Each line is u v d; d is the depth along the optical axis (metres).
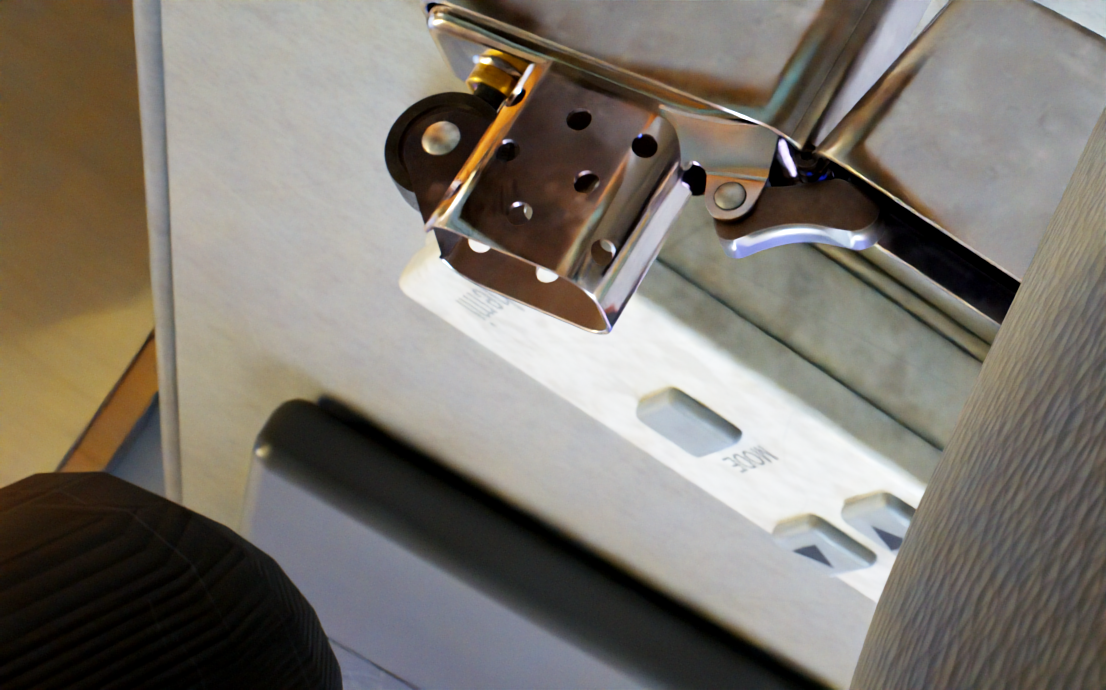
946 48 0.230
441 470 0.516
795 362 0.331
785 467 0.350
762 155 0.230
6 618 0.112
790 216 0.229
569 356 0.352
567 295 0.235
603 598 0.508
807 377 0.332
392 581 0.531
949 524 0.133
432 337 0.449
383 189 0.399
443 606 0.529
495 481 0.505
